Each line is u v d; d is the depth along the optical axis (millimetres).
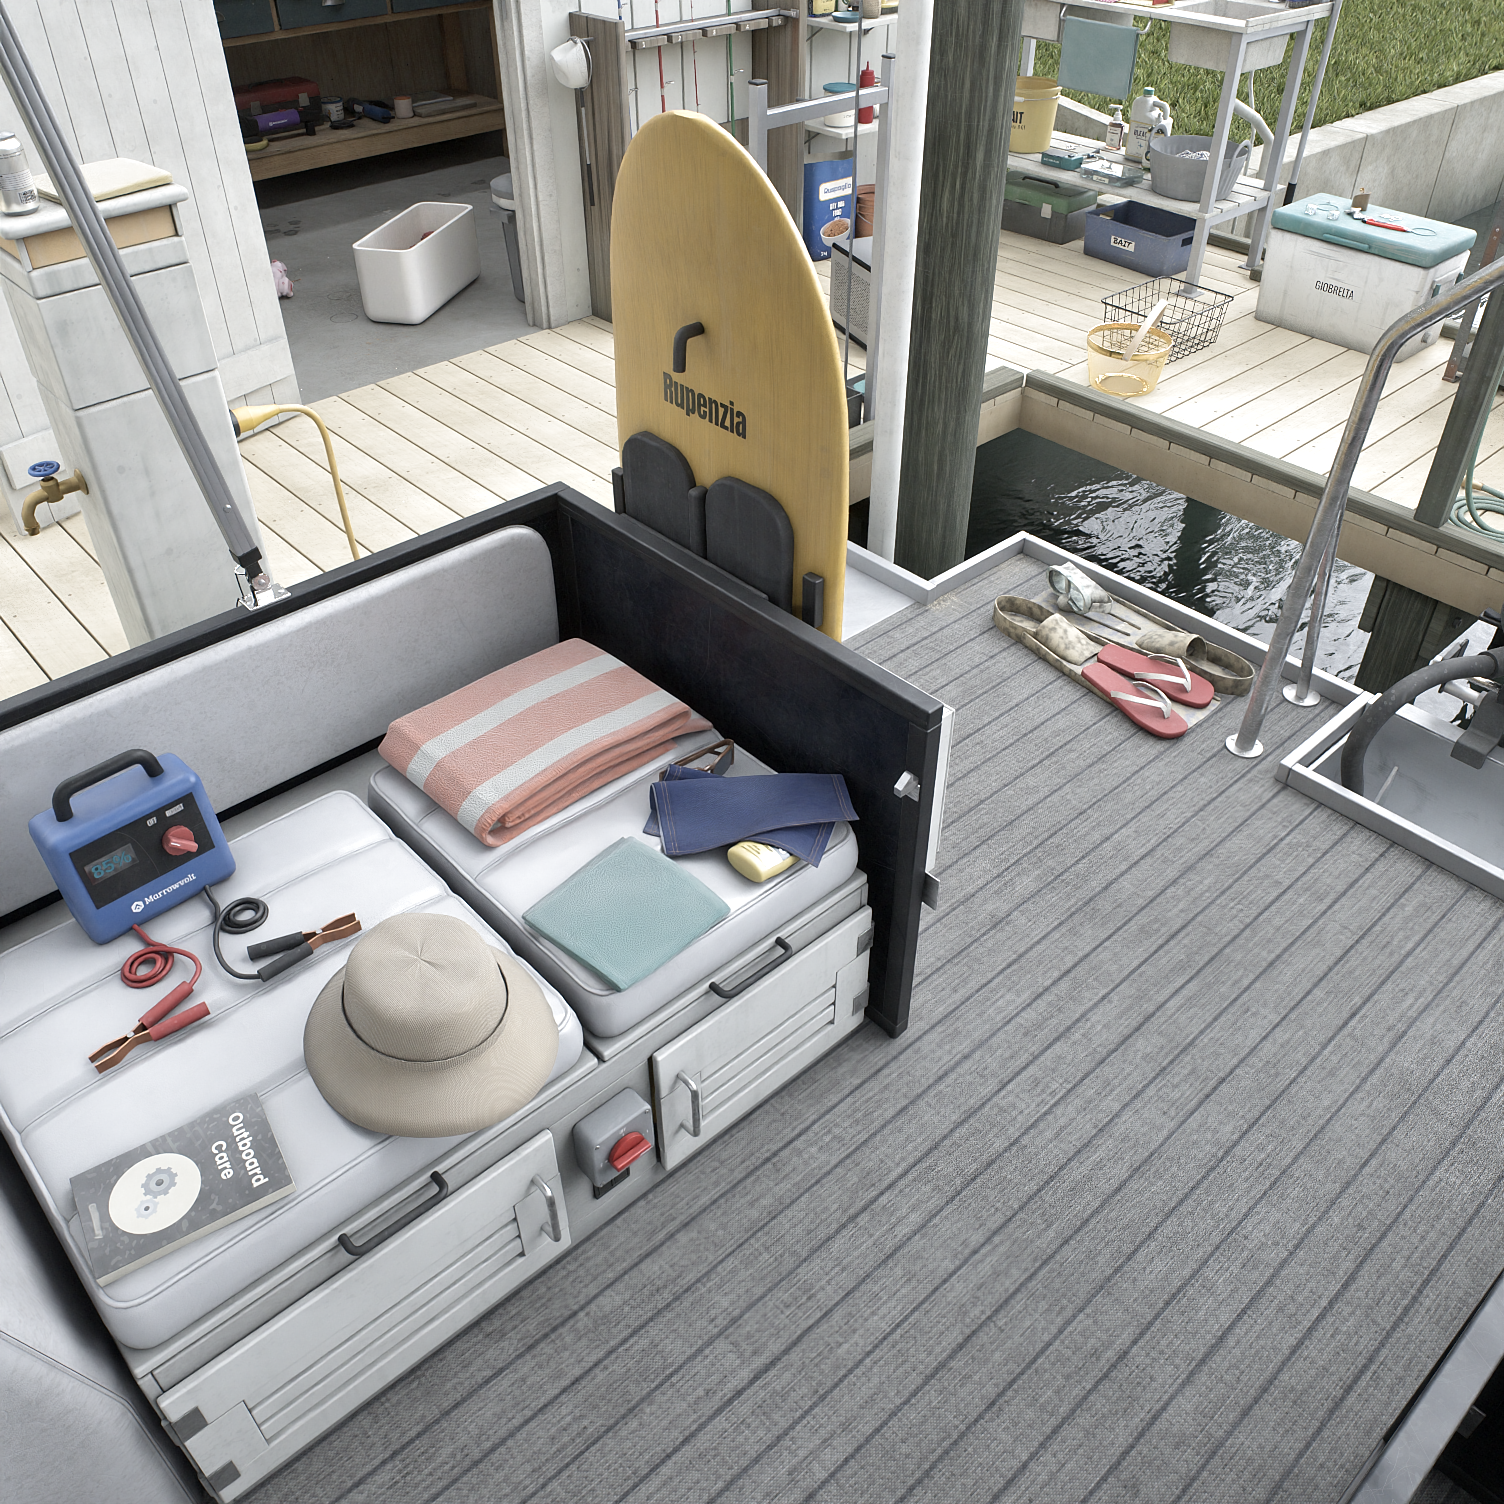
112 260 1505
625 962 1607
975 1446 1585
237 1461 1466
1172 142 4791
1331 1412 1612
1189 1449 1579
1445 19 9307
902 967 1956
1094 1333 1697
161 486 2470
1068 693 2804
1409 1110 1966
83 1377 1268
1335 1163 1895
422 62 6220
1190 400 3995
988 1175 1884
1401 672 3558
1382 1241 1796
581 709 1907
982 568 3177
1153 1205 1844
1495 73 8541
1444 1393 982
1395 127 7378
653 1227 1820
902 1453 1579
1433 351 4321
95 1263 1289
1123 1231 1812
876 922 1959
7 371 3137
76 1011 1547
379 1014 1396
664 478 1961
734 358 1745
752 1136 1937
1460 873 2354
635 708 1918
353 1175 1407
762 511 1815
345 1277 1446
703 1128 1856
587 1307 1727
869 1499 1537
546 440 3774
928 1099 1988
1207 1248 1791
